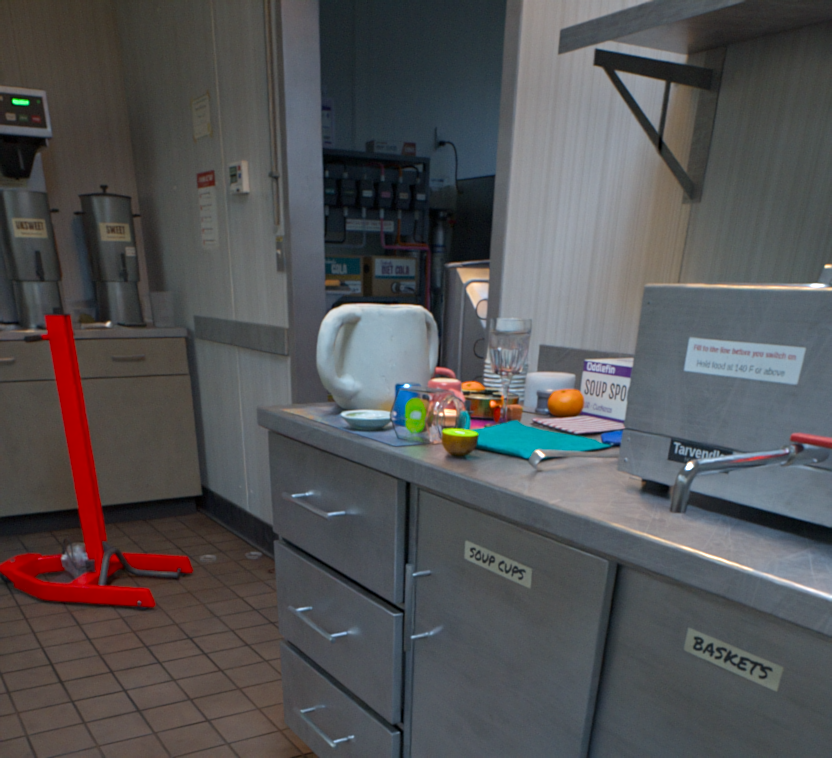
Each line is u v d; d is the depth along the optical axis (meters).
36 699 2.496
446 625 1.340
